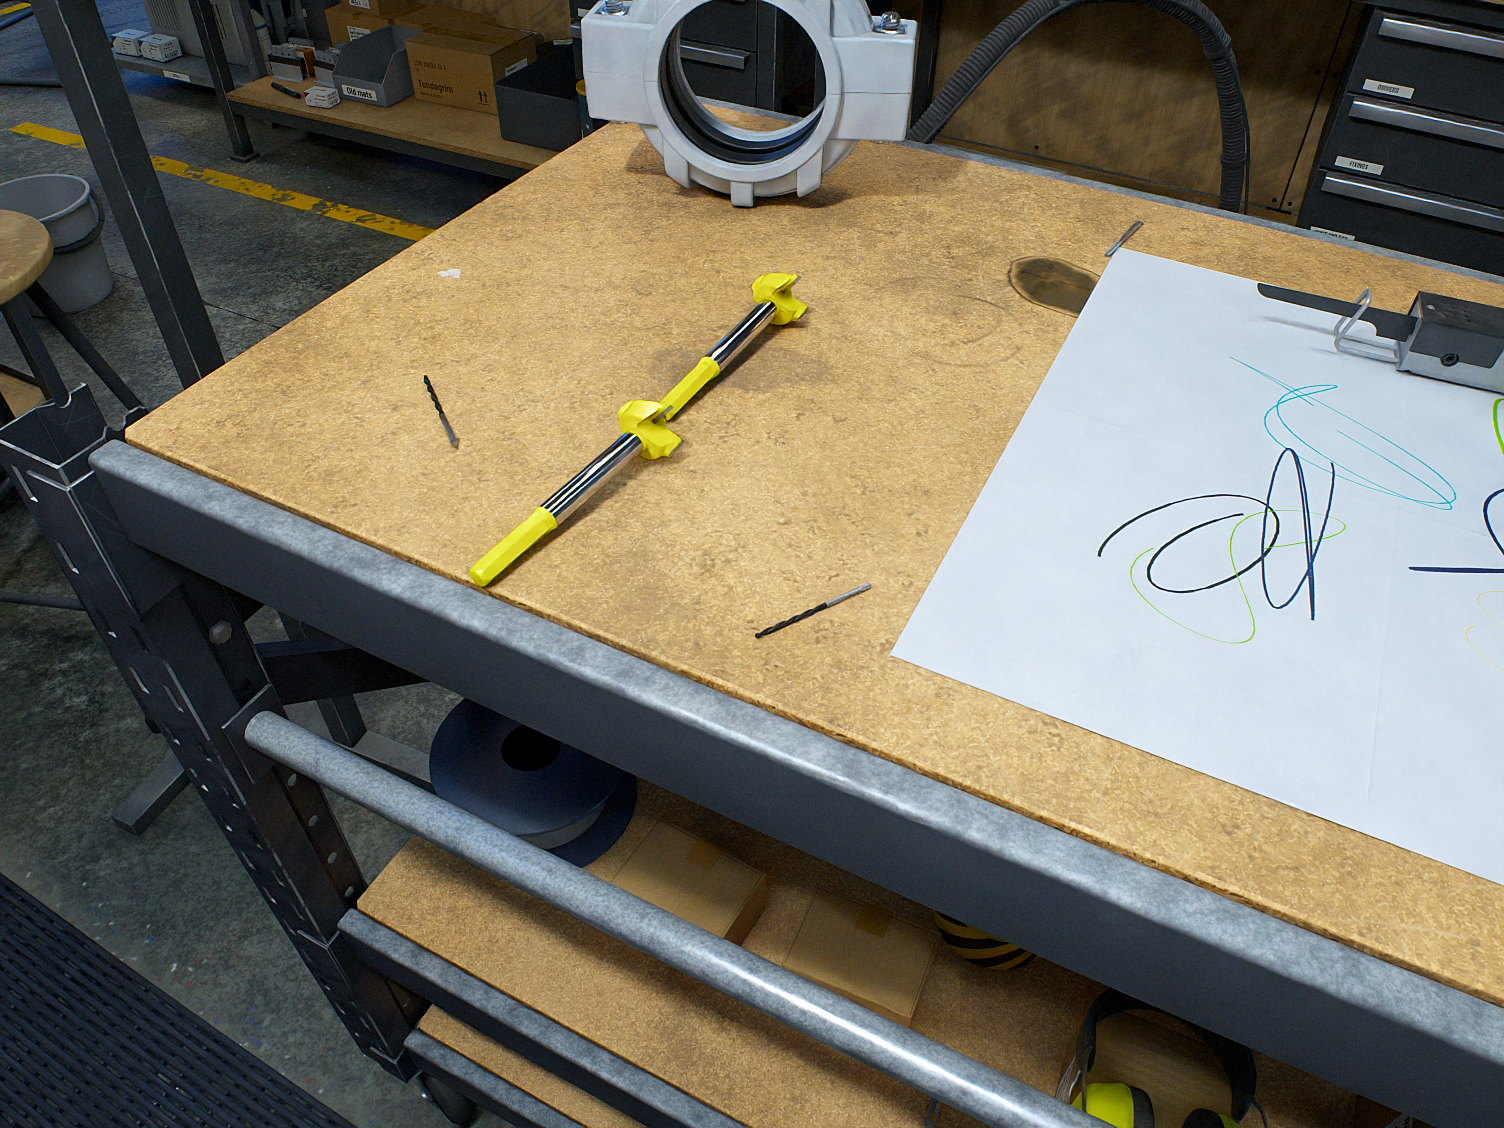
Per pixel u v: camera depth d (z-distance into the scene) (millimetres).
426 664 502
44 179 2427
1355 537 508
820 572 485
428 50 2760
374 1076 1221
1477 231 1738
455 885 913
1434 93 1646
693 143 732
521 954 869
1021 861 384
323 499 515
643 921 613
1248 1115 784
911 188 781
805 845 444
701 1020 833
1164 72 2416
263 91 2928
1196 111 2437
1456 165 1693
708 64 2204
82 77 872
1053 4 1283
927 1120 774
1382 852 383
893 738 418
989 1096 545
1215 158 2481
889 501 522
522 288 665
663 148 724
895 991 791
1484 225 1705
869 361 611
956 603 471
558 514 492
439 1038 1061
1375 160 1746
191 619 641
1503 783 404
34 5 840
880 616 465
